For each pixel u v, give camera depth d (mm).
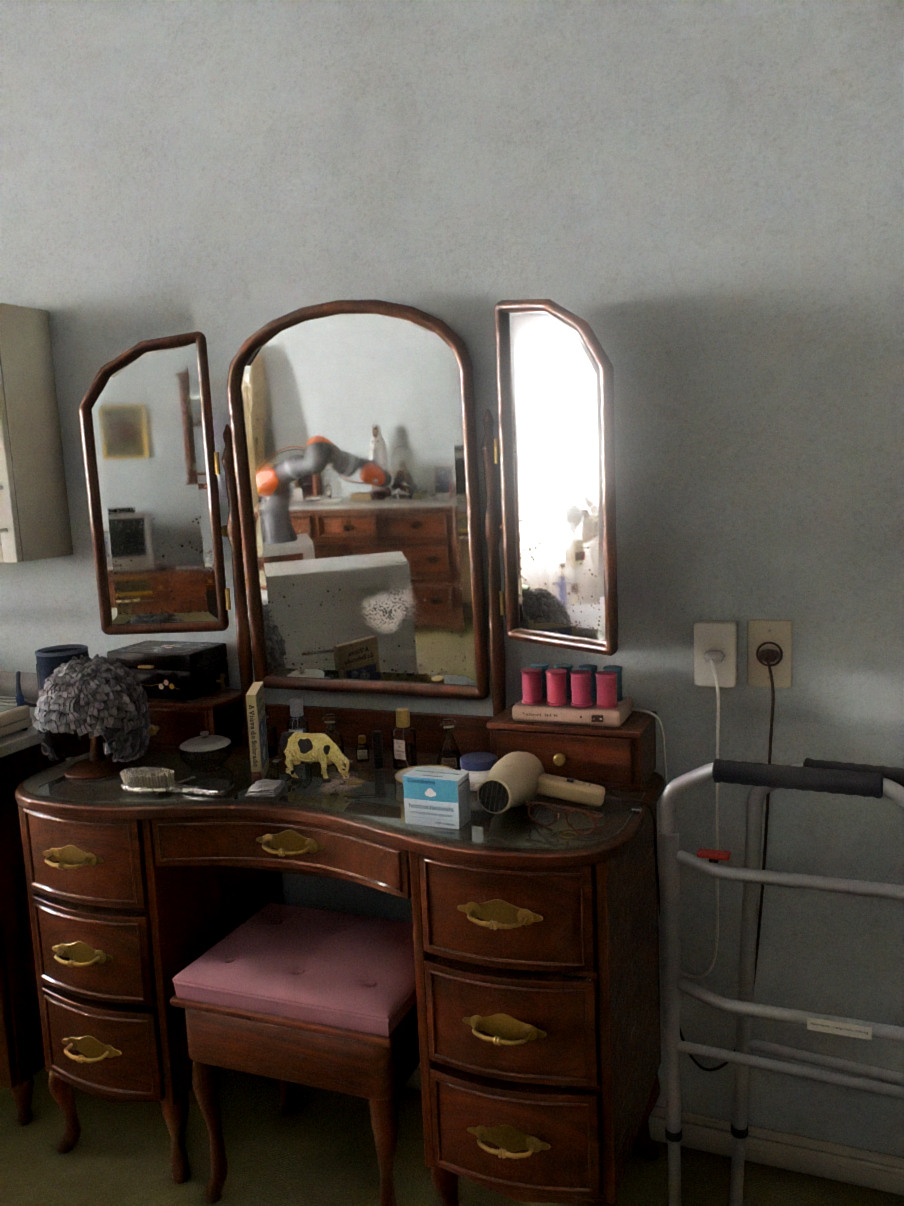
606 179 1760
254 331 2059
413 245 1907
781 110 1644
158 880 1840
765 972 1875
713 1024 1928
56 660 2203
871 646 1719
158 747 2120
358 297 1964
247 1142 2047
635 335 1782
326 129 1935
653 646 1857
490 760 1772
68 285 2209
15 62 2169
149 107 2068
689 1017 1944
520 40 1777
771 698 1696
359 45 1885
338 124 1924
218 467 2061
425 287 1911
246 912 2105
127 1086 1902
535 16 1762
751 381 1723
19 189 2217
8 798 2040
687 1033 1950
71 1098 2037
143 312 2150
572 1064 1571
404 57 1858
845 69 1602
